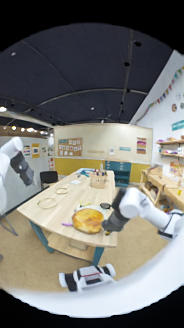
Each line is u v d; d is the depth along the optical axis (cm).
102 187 102.0
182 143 106.4
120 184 306.2
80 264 61.0
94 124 310.7
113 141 309.8
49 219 48.0
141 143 282.9
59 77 168.3
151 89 169.8
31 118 375.2
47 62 80.6
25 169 34.4
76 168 371.5
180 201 65.7
